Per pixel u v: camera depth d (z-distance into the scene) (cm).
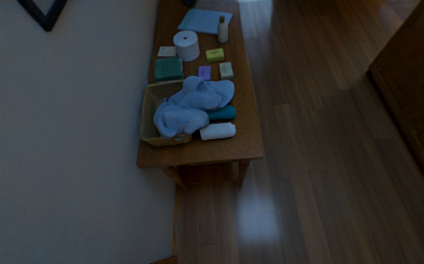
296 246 130.9
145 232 91.4
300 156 158.9
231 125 82.0
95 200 59.3
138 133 92.4
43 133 44.0
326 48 211.1
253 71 204.8
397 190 141.4
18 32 40.3
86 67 60.0
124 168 77.4
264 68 205.4
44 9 45.8
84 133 56.9
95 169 60.4
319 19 233.7
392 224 132.1
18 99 39.2
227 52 110.3
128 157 81.2
